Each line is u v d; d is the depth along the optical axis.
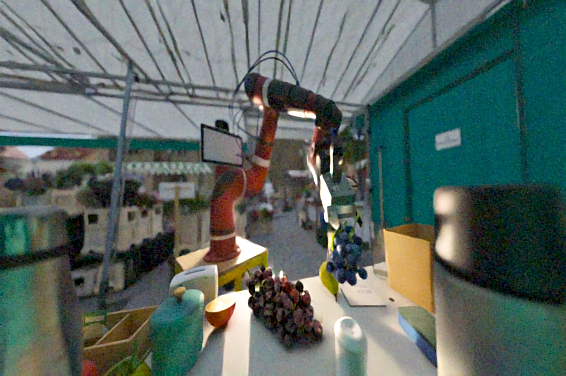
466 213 0.124
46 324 0.141
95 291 1.755
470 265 0.121
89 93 2.076
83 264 1.855
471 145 1.443
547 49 1.067
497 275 0.109
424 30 1.873
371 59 2.189
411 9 1.759
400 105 2.137
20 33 1.554
